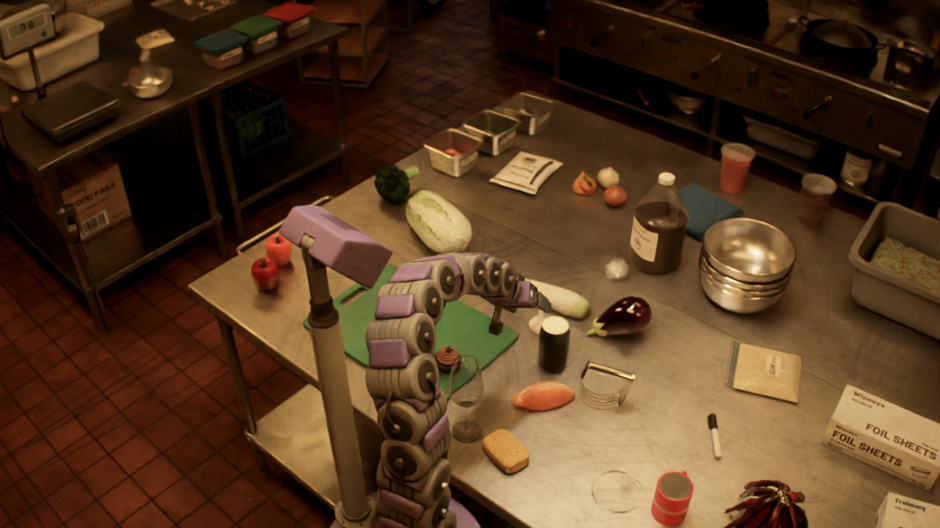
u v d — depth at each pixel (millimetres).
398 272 1499
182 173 4177
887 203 2436
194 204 3944
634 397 2056
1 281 3866
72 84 3575
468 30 6292
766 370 2073
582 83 5121
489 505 1825
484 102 5311
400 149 4835
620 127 3163
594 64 5354
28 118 3233
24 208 3944
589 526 1754
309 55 5948
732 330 2249
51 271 3931
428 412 1416
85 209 3642
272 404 3253
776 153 4461
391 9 6677
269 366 3423
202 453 3045
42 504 2810
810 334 2232
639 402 2043
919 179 4628
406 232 2616
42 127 3146
